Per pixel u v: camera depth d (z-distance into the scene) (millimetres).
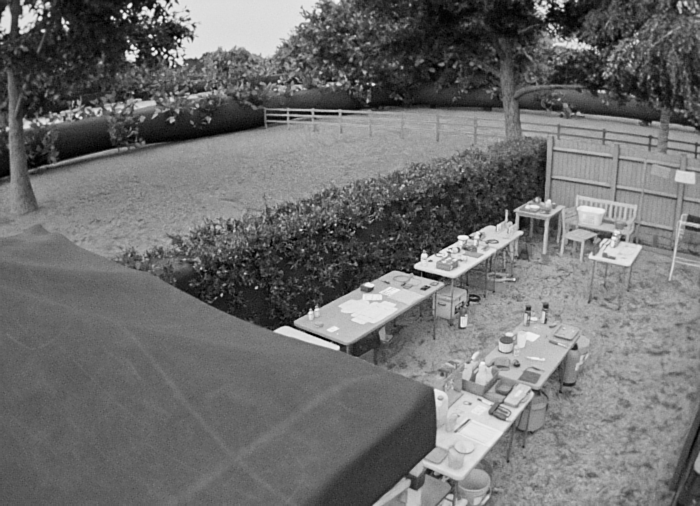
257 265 5379
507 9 11471
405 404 1438
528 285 8143
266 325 5707
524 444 4585
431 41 14845
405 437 1418
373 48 16266
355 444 1283
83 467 1089
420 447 1502
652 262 8850
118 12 11500
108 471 1101
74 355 1258
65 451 1101
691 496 2458
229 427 1262
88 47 12432
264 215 6233
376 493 1362
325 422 1333
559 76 12467
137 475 1115
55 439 1112
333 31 33077
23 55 10191
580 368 5680
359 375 1532
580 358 5615
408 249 7410
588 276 8381
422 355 6309
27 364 1196
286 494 1138
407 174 8108
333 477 1190
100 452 1128
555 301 7554
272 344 1791
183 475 1144
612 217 10230
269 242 5486
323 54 37098
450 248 7549
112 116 21683
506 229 8405
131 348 1334
